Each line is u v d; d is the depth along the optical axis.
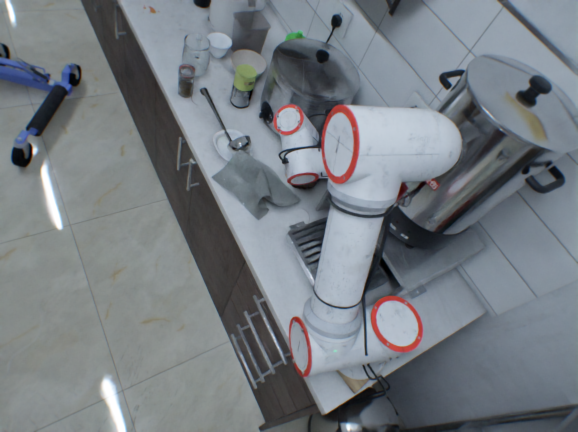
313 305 0.753
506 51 0.924
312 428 1.640
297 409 1.176
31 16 2.506
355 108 0.568
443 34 1.048
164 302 1.803
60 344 1.605
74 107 2.231
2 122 2.060
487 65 0.765
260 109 1.361
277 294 1.023
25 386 1.502
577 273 0.926
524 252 1.024
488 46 0.956
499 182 0.772
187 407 1.610
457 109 0.754
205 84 1.353
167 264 1.900
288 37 1.382
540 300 1.032
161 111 1.557
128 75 1.892
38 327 1.616
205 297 1.866
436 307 1.133
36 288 1.690
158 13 1.482
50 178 1.969
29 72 2.096
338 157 0.597
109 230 1.911
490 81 0.731
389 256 0.983
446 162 0.610
